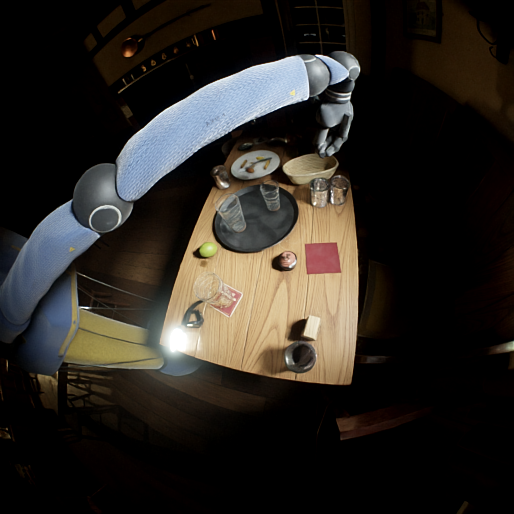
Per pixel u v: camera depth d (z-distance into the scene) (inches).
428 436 17.02
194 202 78.87
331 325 21.99
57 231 6.73
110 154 92.20
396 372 39.31
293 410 40.59
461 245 20.68
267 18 27.40
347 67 8.13
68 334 14.72
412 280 27.35
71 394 45.09
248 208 31.79
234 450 36.80
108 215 8.31
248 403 43.08
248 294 25.54
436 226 28.47
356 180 44.04
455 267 22.29
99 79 37.99
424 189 31.93
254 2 20.58
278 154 37.86
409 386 31.50
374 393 25.45
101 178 7.27
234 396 44.40
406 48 17.98
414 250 33.53
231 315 24.68
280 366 20.95
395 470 16.05
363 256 35.22
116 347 29.64
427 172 29.46
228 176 37.18
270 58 45.04
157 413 43.48
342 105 12.19
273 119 73.12
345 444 22.08
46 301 12.27
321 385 36.28
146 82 63.43
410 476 11.41
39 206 72.05
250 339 22.94
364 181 43.46
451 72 10.14
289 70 7.62
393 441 19.89
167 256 68.60
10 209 40.97
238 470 33.36
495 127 7.67
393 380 38.57
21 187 47.46
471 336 15.77
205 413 42.84
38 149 51.92
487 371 11.03
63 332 13.93
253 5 21.97
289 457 34.17
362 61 38.28
